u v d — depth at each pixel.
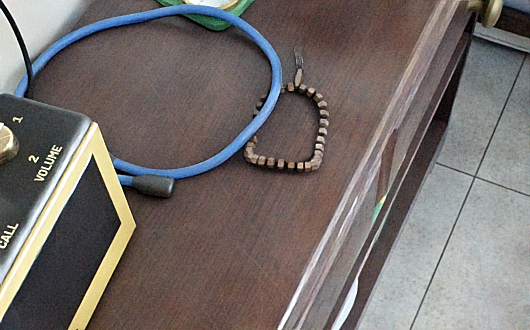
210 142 0.622
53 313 0.491
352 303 1.178
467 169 1.382
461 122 1.425
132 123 0.631
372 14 0.674
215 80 0.648
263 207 0.595
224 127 0.627
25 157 0.457
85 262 0.514
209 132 0.626
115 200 0.532
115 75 0.652
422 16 0.672
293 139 0.621
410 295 1.282
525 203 1.350
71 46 0.667
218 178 0.607
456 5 0.737
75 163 0.461
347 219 0.598
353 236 0.677
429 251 1.315
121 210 0.547
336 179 0.604
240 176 0.607
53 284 0.479
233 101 0.638
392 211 1.260
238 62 0.655
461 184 1.369
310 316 0.625
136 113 0.635
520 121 1.423
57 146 0.460
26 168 0.454
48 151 0.459
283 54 0.658
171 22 0.676
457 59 1.120
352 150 0.615
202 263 0.576
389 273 1.299
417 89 0.701
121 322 0.558
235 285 0.568
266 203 0.597
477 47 1.498
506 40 1.429
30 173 0.452
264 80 0.646
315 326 0.669
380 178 0.737
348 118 0.628
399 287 1.288
